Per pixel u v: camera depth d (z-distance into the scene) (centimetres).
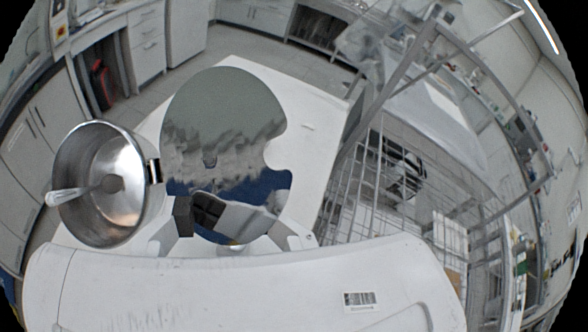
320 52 298.1
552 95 88.5
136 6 91.4
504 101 226.1
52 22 25.3
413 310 6.1
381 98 58.5
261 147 8.8
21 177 46.8
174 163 11.5
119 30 102.9
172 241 9.5
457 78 208.7
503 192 164.4
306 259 7.6
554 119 94.3
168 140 11.5
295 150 50.9
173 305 5.0
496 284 145.2
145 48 130.2
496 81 34.7
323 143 54.9
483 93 245.2
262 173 9.0
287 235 10.2
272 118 8.3
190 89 10.1
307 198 44.5
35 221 67.9
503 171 173.0
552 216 89.0
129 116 142.9
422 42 40.3
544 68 91.0
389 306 6.1
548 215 98.6
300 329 5.3
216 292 5.8
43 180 70.5
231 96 9.1
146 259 6.1
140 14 102.2
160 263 6.2
